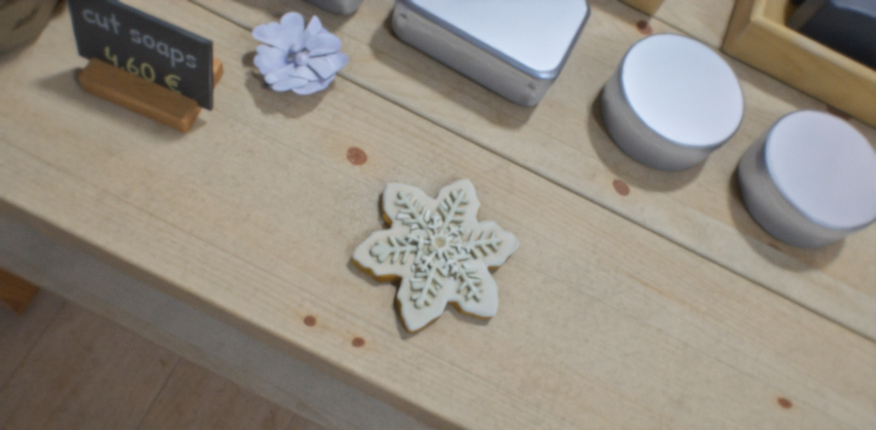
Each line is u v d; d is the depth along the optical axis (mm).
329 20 439
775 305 423
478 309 377
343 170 402
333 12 437
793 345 415
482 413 365
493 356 378
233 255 372
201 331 823
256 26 427
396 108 424
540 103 446
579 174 432
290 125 407
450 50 425
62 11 406
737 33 475
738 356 406
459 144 423
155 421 1054
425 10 410
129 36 363
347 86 424
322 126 410
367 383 365
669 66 434
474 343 379
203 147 391
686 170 448
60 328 1078
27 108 380
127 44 368
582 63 464
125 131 386
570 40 422
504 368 376
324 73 404
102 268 828
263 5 434
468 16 414
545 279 401
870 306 436
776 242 440
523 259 403
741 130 469
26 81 386
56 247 827
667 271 418
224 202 382
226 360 816
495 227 397
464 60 426
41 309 1083
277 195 389
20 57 391
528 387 375
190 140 391
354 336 368
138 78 385
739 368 403
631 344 396
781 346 413
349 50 434
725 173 453
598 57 469
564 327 392
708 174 450
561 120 444
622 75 424
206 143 393
